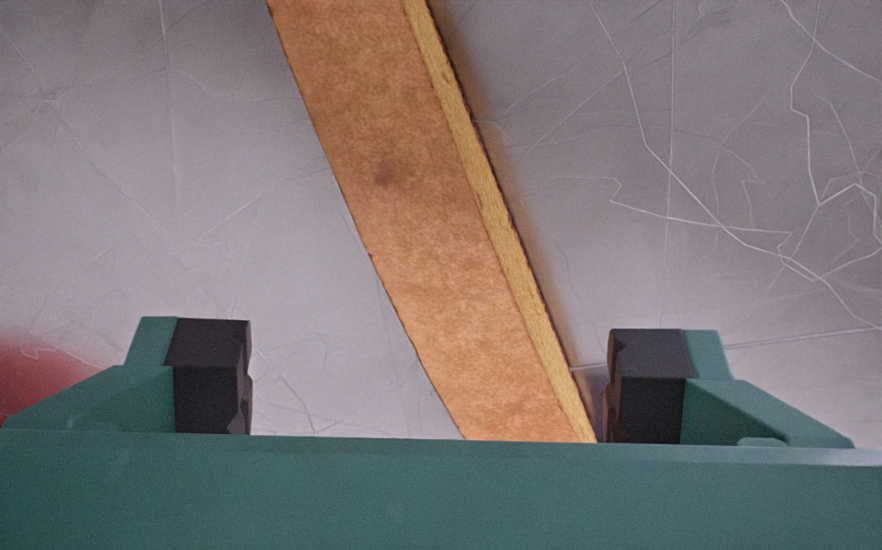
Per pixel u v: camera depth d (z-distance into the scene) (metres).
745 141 0.302
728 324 0.323
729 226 0.311
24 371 0.330
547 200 0.308
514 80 0.296
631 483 0.178
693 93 0.297
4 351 0.328
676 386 0.219
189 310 0.322
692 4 0.288
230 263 0.316
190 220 0.311
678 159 0.304
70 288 0.320
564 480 0.178
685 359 0.224
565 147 0.303
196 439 0.185
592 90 0.297
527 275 0.309
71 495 0.173
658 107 0.298
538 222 0.311
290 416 0.335
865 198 0.308
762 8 0.288
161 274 0.318
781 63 0.293
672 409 0.221
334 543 0.167
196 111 0.300
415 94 0.272
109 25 0.291
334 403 0.333
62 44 0.293
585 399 0.332
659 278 0.317
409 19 0.269
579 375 0.329
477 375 0.299
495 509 0.173
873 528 0.171
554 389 0.304
